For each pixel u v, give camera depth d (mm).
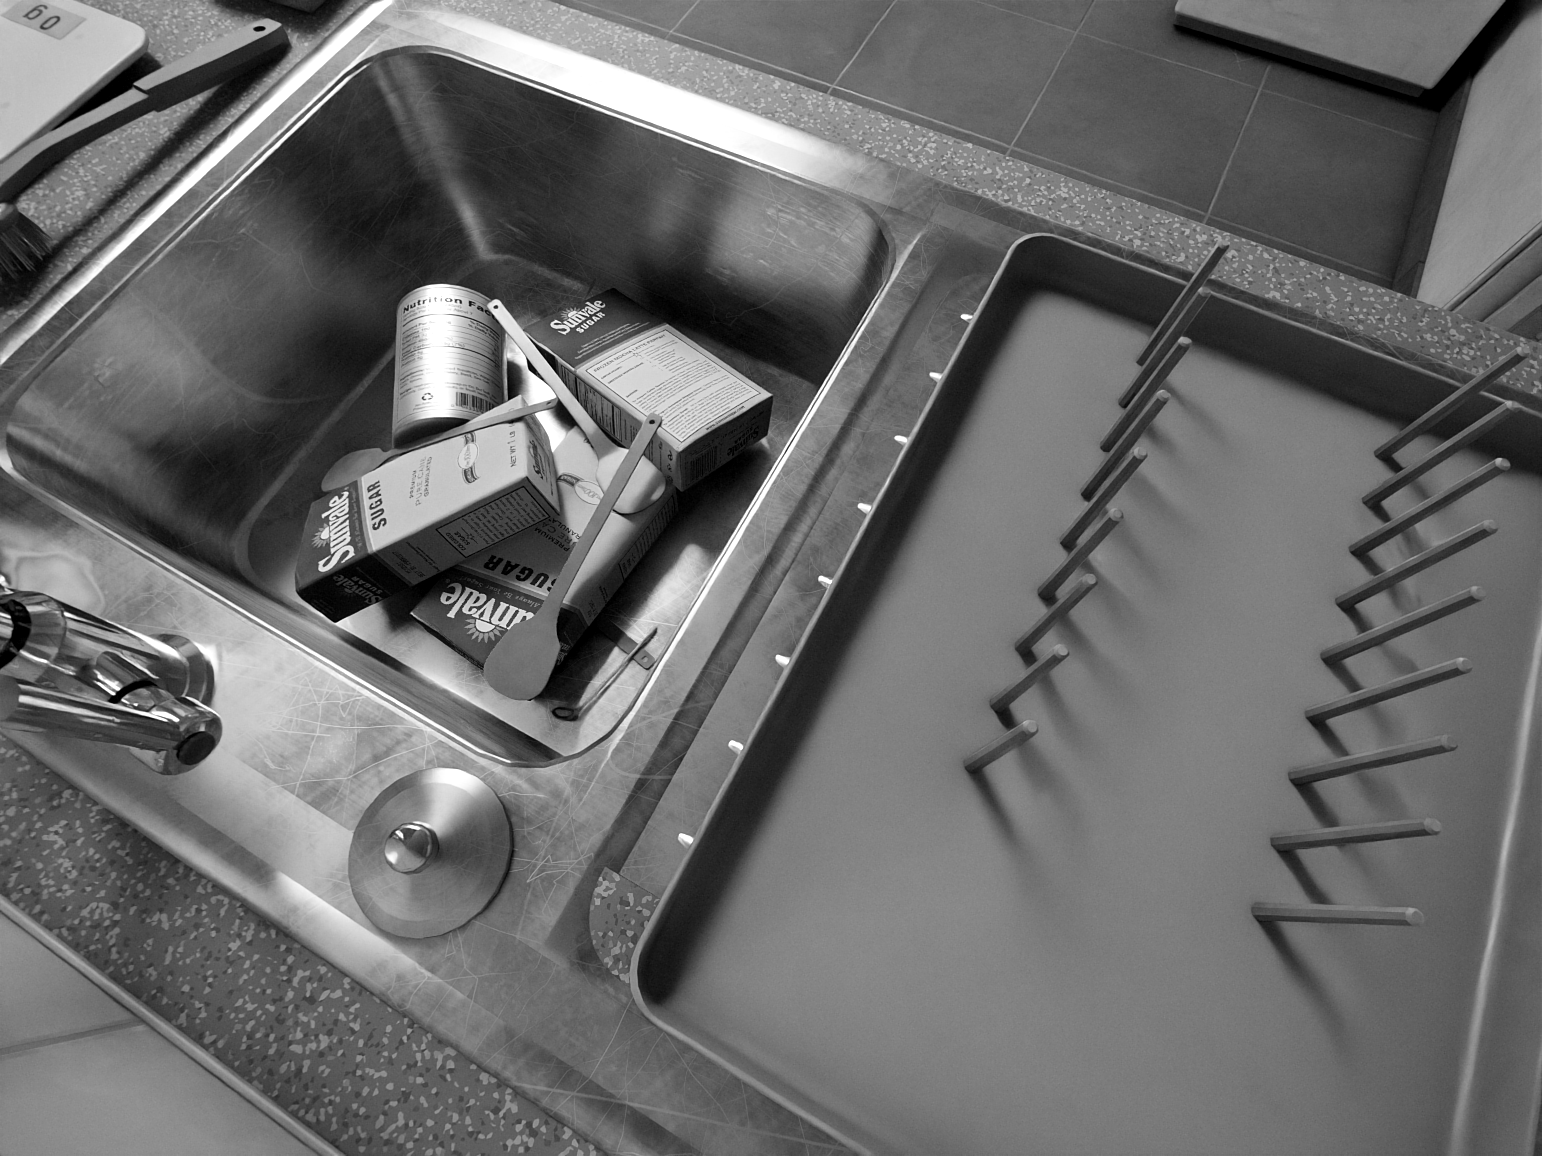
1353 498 374
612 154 518
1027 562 365
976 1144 278
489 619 494
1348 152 1708
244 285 505
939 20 1904
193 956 310
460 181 605
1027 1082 285
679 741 340
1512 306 1227
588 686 524
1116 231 445
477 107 543
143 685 295
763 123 479
